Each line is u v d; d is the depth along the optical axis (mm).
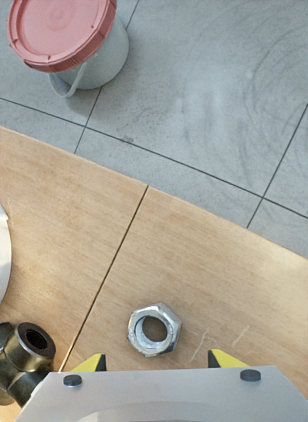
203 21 952
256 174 944
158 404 61
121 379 113
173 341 228
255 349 221
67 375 117
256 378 98
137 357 258
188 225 233
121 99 1097
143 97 1065
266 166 929
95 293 269
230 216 989
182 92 1009
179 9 978
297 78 861
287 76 872
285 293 209
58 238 279
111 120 1120
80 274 273
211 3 933
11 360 264
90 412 93
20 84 1261
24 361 261
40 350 265
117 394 102
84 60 912
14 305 305
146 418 57
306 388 208
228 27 923
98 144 1150
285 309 210
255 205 955
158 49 1024
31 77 1237
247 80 922
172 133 1038
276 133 906
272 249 210
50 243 282
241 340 224
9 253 296
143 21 1033
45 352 267
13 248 299
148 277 249
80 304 276
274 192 928
